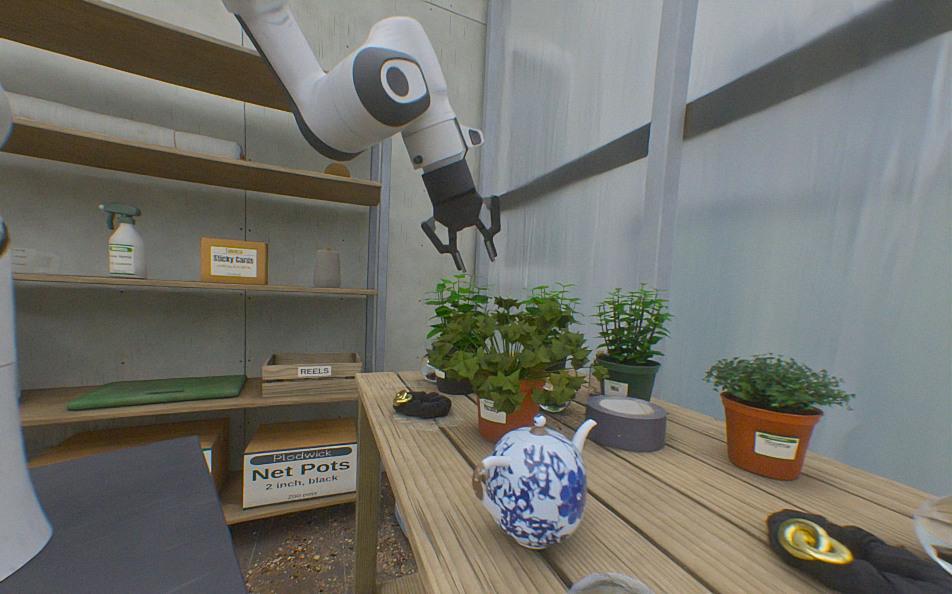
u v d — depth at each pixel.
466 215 0.597
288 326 1.740
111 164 1.345
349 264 1.825
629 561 0.309
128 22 1.144
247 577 1.252
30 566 0.276
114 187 1.464
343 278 1.819
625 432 0.529
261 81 1.388
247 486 1.373
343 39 1.729
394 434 0.549
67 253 1.431
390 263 1.904
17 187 1.374
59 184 1.409
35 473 0.396
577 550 0.318
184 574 0.266
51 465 0.411
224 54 1.244
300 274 1.741
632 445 0.528
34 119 1.165
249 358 1.688
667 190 0.946
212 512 0.333
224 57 1.260
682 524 0.363
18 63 1.356
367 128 0.457
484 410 0.535
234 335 1.657
